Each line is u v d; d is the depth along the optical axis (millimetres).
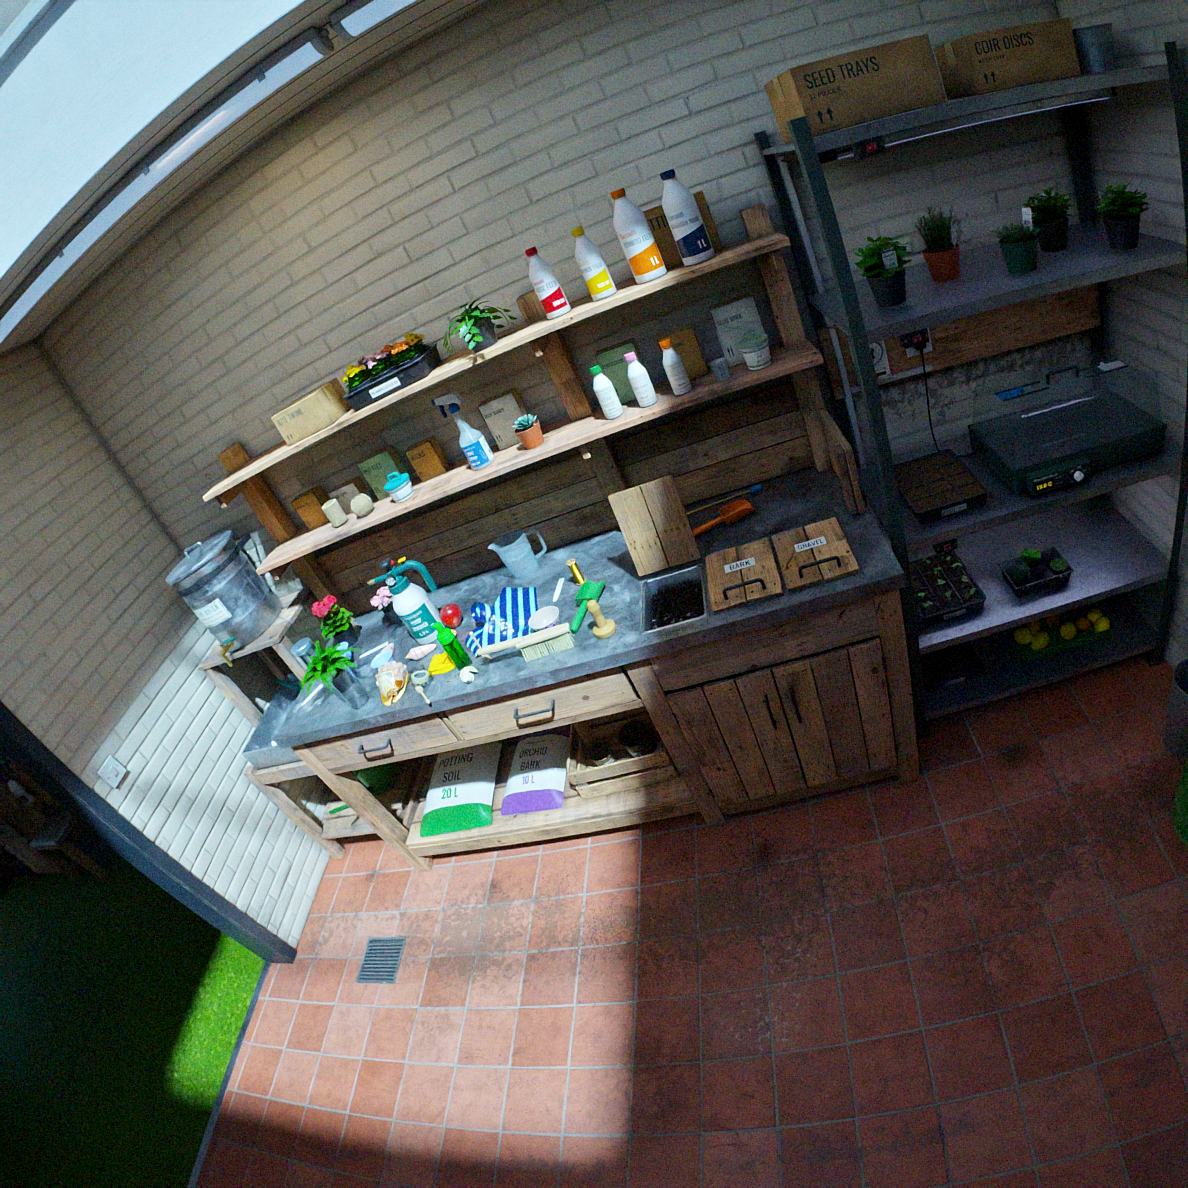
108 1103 1960
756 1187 1215
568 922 2082
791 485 1987
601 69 1404
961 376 1830
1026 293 1217
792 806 2109
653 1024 1684
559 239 1698
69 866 3431
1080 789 1665
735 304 1681
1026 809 1709
